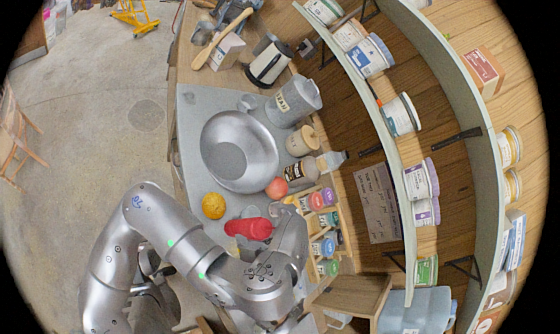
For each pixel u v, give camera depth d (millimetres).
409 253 282
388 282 431
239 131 530
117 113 908
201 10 681
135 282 304
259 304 105
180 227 145
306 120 765
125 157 907
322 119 723
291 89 575
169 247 130
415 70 358
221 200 428
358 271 620
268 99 753
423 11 214
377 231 553
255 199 538
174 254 132
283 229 199
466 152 258
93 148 725
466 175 262
